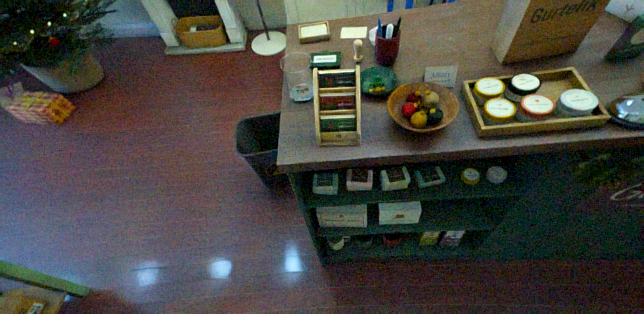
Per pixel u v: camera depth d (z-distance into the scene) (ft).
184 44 8.736
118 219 6.045
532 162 3.092
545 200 3.433
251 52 8.648
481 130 2.541
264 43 8.670
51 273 5.597
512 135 2.583
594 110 2.572
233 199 6.035
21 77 8.697
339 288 4.926
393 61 3.182
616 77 2.809
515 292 4.713
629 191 3.211
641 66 2.846
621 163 2.905
